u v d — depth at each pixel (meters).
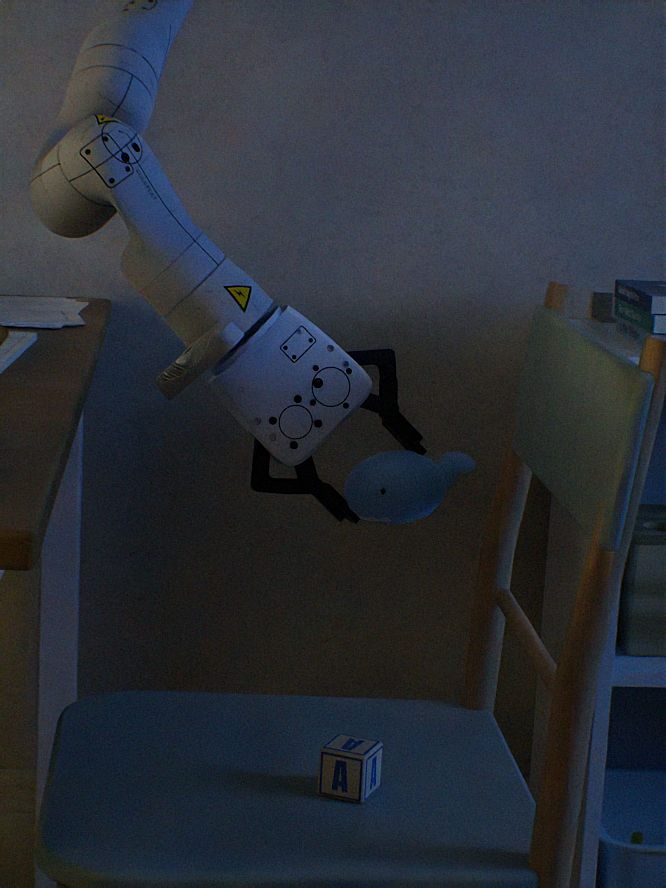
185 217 1.425
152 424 2.166
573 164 2.146
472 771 1.494
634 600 1.979
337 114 2.111
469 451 2.205
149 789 1.422
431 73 2.111
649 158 2.152
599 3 2.111
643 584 1.976
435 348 2.176
